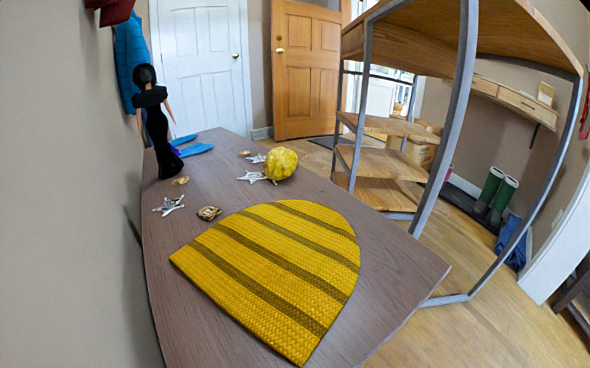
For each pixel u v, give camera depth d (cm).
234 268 23.6
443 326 62.6
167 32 96.5
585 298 40.9
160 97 33.0
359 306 21.1
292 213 31.3
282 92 168.0
